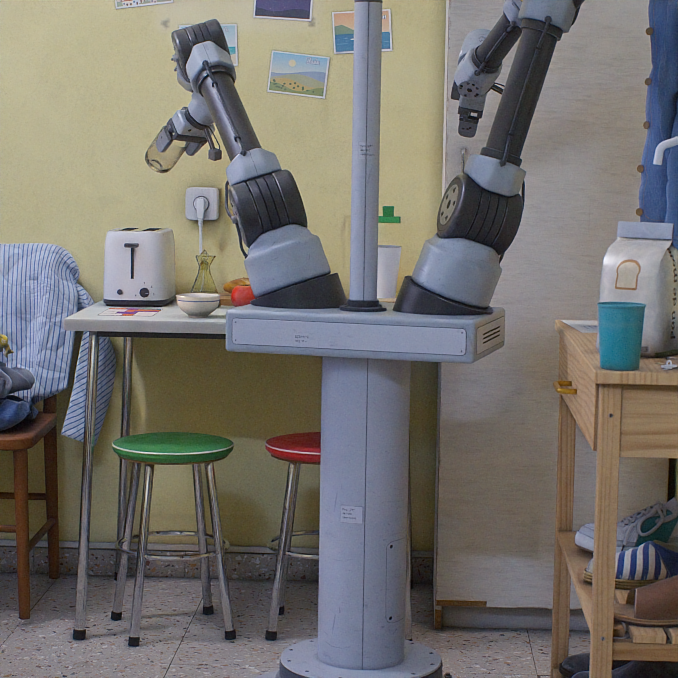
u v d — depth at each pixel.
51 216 4.491
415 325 3.168
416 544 4.543
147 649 3.922
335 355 3.220
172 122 4.075
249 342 3.262
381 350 3.190
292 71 4.419
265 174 3.382
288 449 3.969
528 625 4.136
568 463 3.428
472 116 3.686
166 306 4.216
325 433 3.322
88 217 4.487
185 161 4.459
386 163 4.437
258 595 4.408
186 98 4.441
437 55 4.401
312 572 4.553
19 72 4.453
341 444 3.290
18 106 4.463
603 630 2.714
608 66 3.934
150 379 4.527
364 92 3.233
